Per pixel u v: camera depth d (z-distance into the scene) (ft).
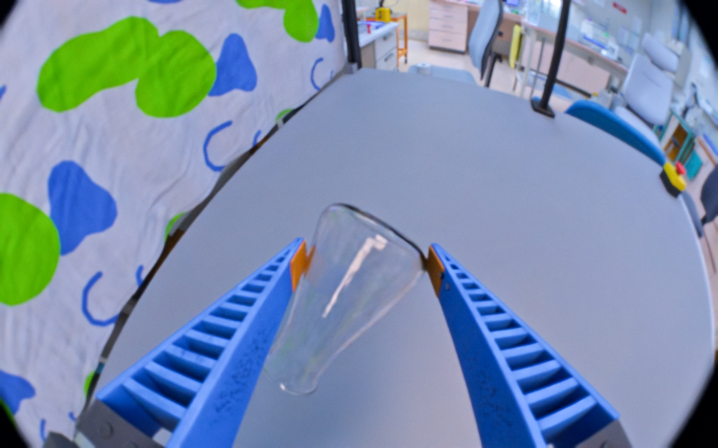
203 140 1.091
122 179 0.729
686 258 0.443
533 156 1.107
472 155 1.139
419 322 0.693
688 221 0.559
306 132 1.398
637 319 0.458
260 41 1.151
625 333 0.454
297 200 1.060
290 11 1.191
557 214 0.859
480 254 0.807
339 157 1.213
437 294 0.357
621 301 0.539
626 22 3.574
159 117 0.773
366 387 0.588
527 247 0.791
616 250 0.679
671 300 0.393
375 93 1.652
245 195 1.120
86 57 0.379
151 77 0.670
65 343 0.426
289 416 0.542
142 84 0.639
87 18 0.285
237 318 0.238
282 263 0.344
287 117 5.187
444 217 0.925
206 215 1.069
